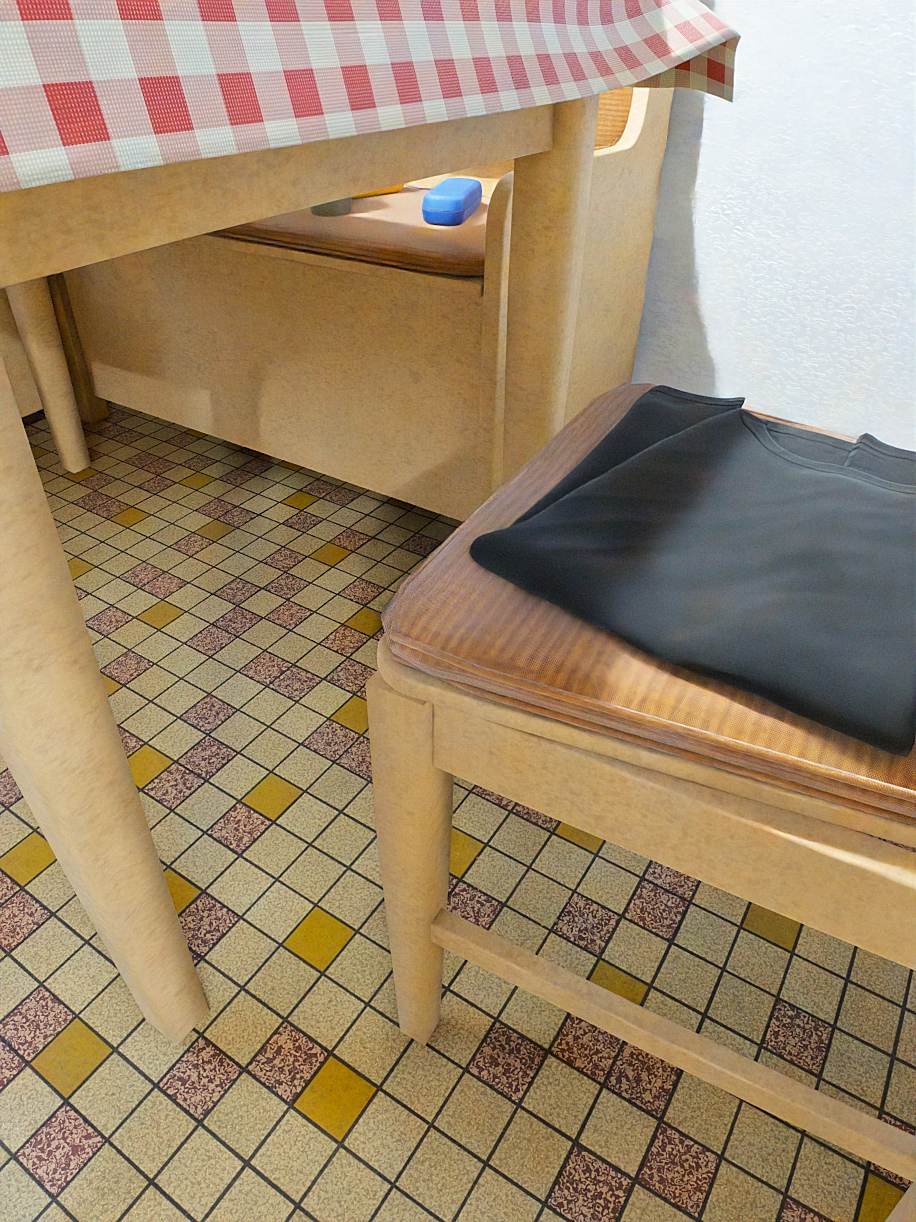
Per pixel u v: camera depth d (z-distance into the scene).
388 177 0.535
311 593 1.198
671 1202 0.585
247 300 1.240
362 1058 0.670
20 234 0.343
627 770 0.382
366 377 1.188
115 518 1.364
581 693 0.376
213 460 1.538
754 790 0.363
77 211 0.361
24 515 0.376
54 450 1.569
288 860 0.827
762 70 1.128
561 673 0.382
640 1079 0.657
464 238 1.039
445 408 1.137
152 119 0.302
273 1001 0.708
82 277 1.437
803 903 0.369
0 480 0.359
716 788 0.372
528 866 0.825
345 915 0.778
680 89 1.200
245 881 0.806
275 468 1.513
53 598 0.407
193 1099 0.640
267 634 1.120
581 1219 0.576
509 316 0.815
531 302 0.794
